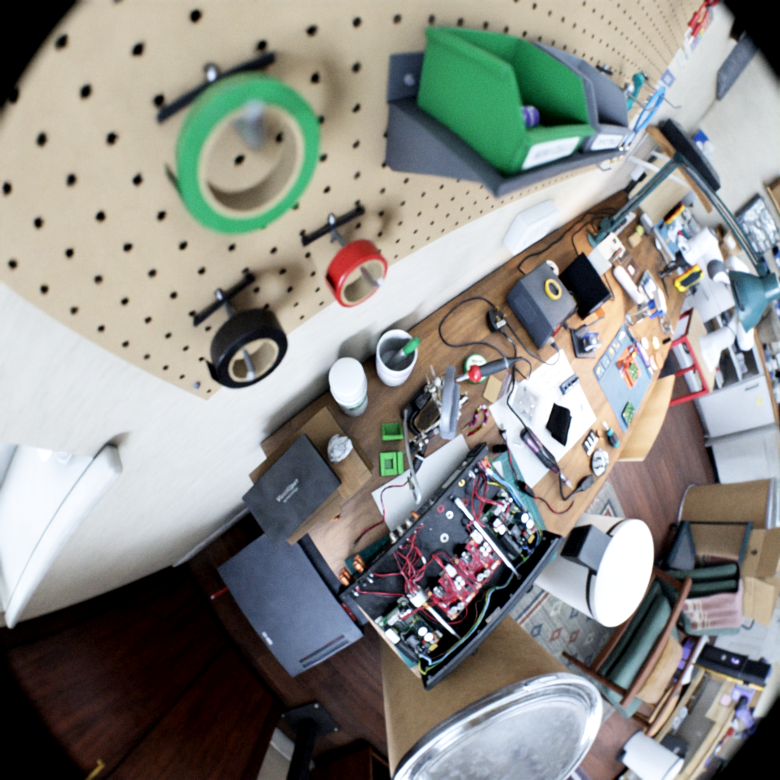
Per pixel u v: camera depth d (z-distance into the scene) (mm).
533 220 492
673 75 211
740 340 716
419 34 94
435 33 82
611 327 745
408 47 100
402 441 597
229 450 470
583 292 684
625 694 568
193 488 471
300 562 804
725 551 858
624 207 633
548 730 310
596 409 670
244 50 60
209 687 632
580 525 831
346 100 115
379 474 576
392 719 450
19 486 125
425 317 673
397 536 496
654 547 1322
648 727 479
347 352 515
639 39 109
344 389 430
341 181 169
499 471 599
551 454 594
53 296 61
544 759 283
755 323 259
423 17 84
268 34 60
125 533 349
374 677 1035
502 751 296
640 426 724
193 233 120
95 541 265
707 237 548
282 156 93
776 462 742
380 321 503
